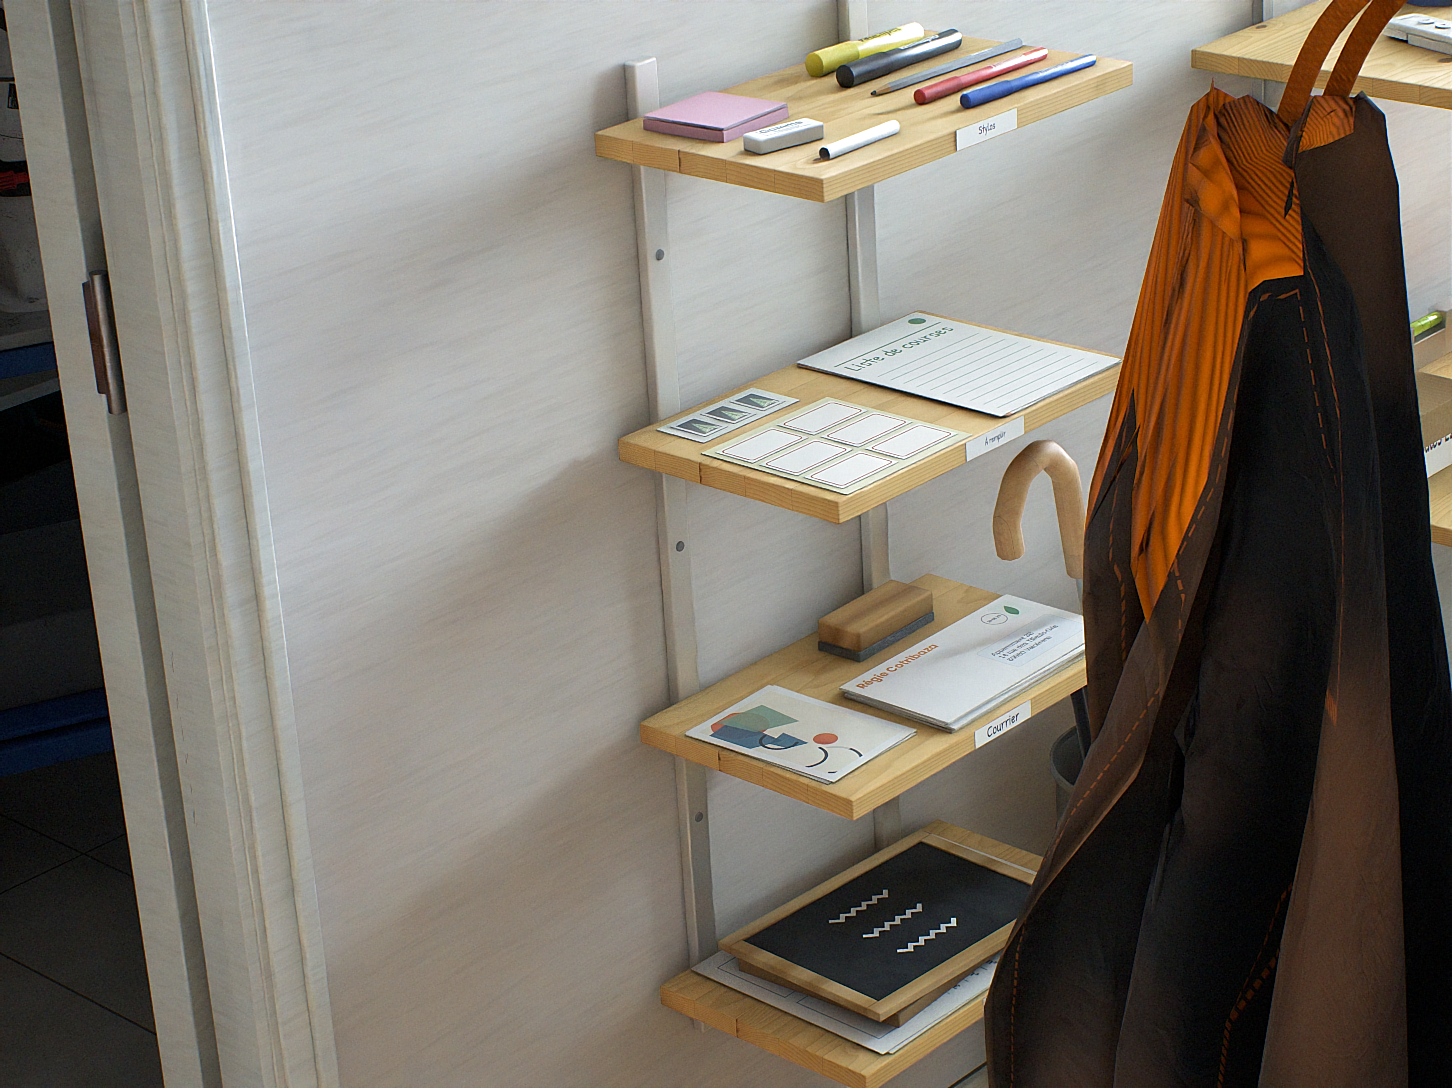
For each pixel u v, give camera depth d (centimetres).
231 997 232.6
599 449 242.2
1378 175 104.6
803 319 256.6
